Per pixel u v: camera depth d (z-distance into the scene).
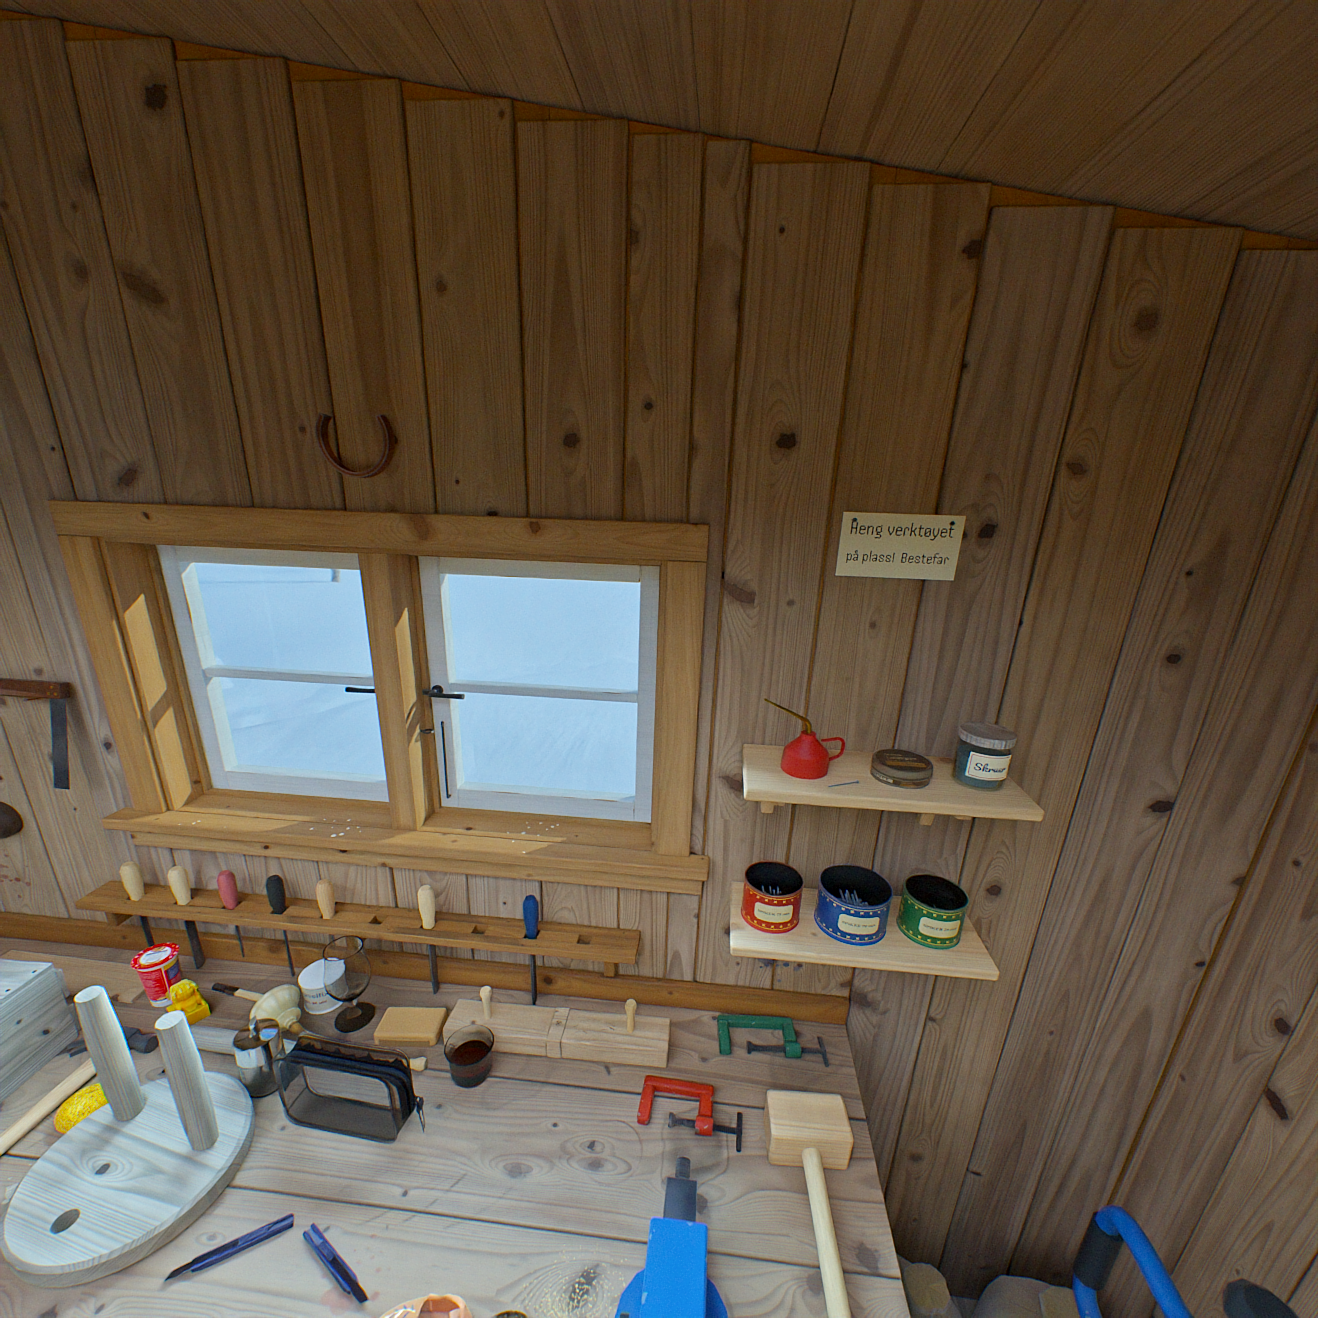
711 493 0.878
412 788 1.093
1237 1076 0.984
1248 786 0.940
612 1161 0.898
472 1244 0.793
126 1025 1.096
